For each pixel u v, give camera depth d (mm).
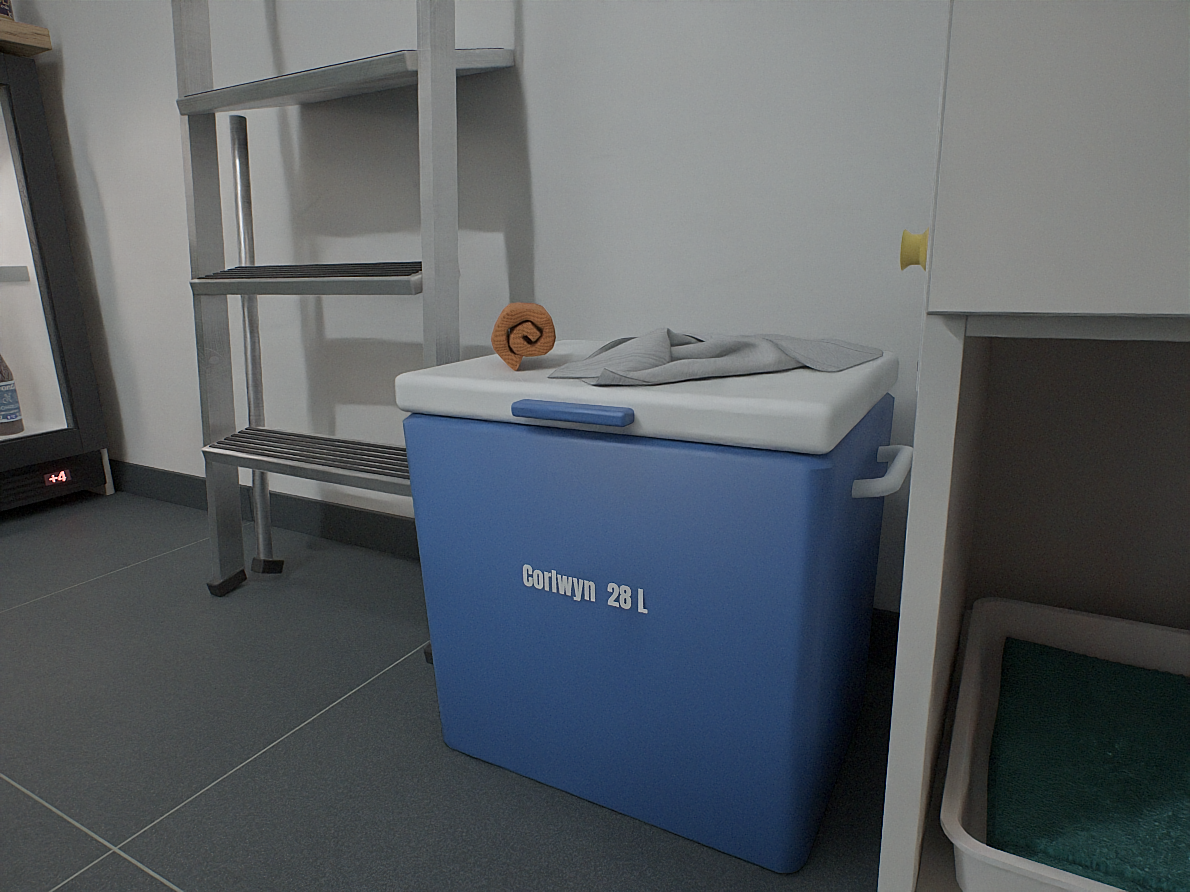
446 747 741
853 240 783
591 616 604
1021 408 721
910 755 400
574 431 576
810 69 767
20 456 1401
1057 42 285
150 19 1247
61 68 1400
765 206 820
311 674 880
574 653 624
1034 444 722
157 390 1485
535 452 591
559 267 966
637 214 896
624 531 568
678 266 886
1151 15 270
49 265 1412
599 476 566
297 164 1155
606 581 588
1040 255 303
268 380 1308
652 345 591
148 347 1466
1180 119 272
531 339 634
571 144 918
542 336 637
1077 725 553
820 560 504
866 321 795
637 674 596
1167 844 442
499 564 640
